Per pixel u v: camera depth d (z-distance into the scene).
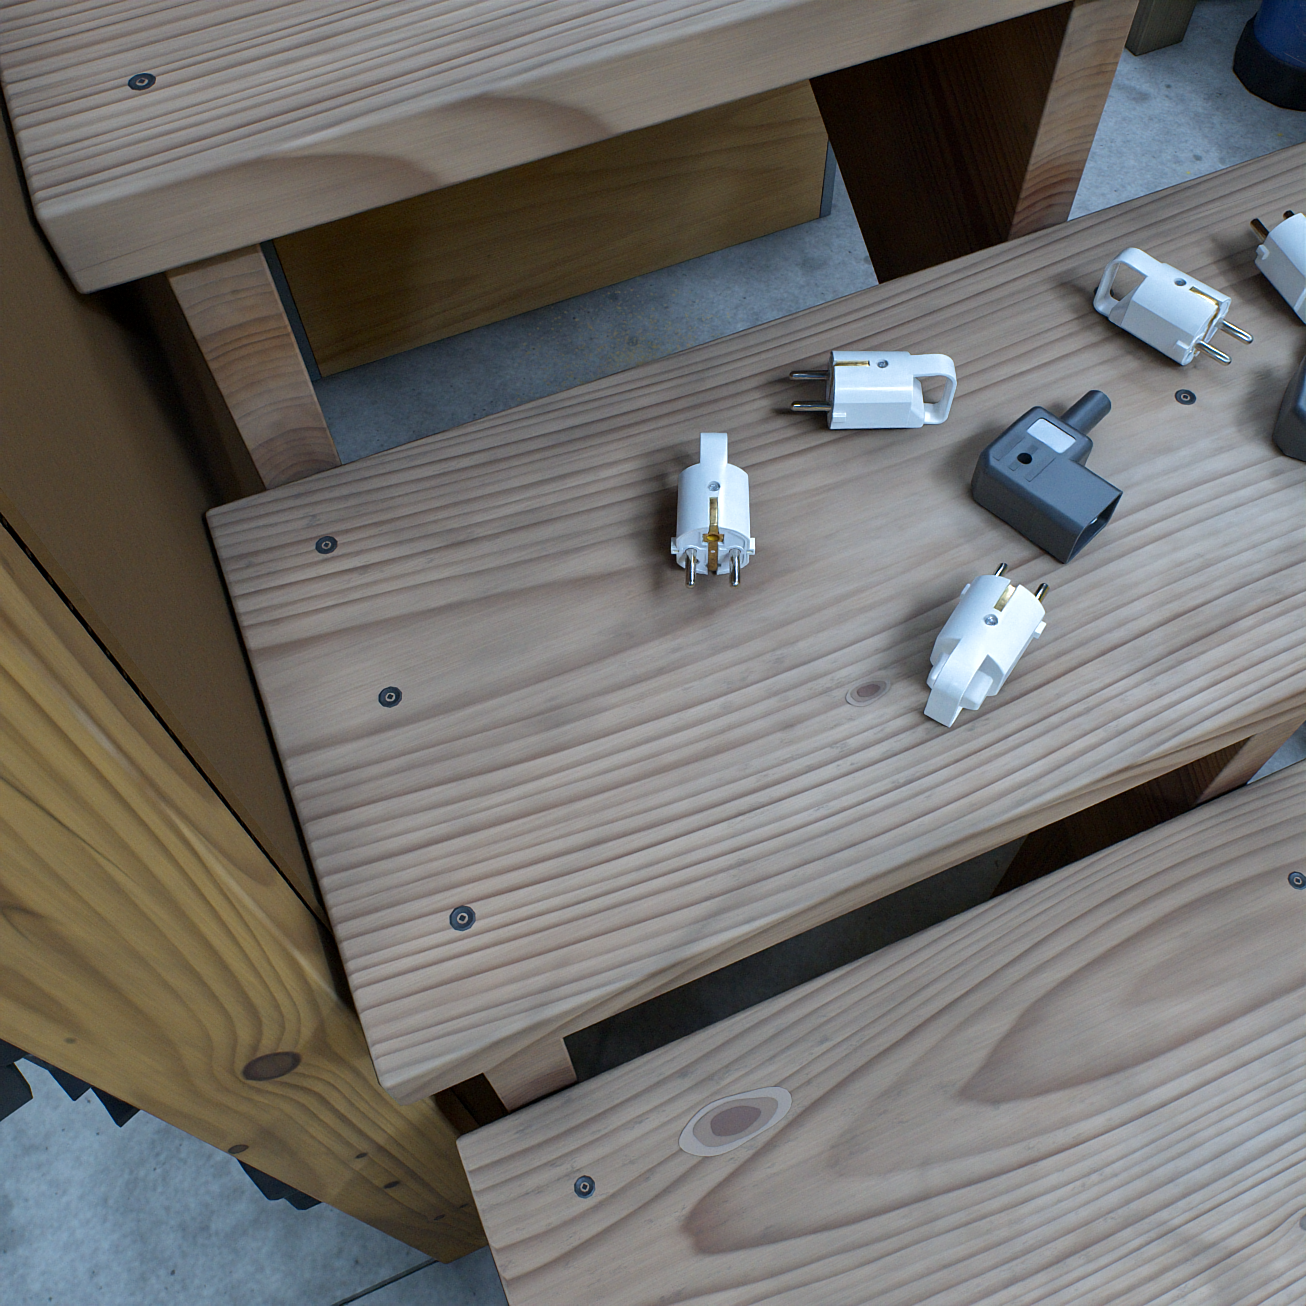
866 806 0.496
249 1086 0.512
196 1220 1.119
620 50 0.460
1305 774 0.692
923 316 0.632
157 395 0.600
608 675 0.529
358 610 0.549
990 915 0.655
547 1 0.475
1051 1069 0.615
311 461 0.587
